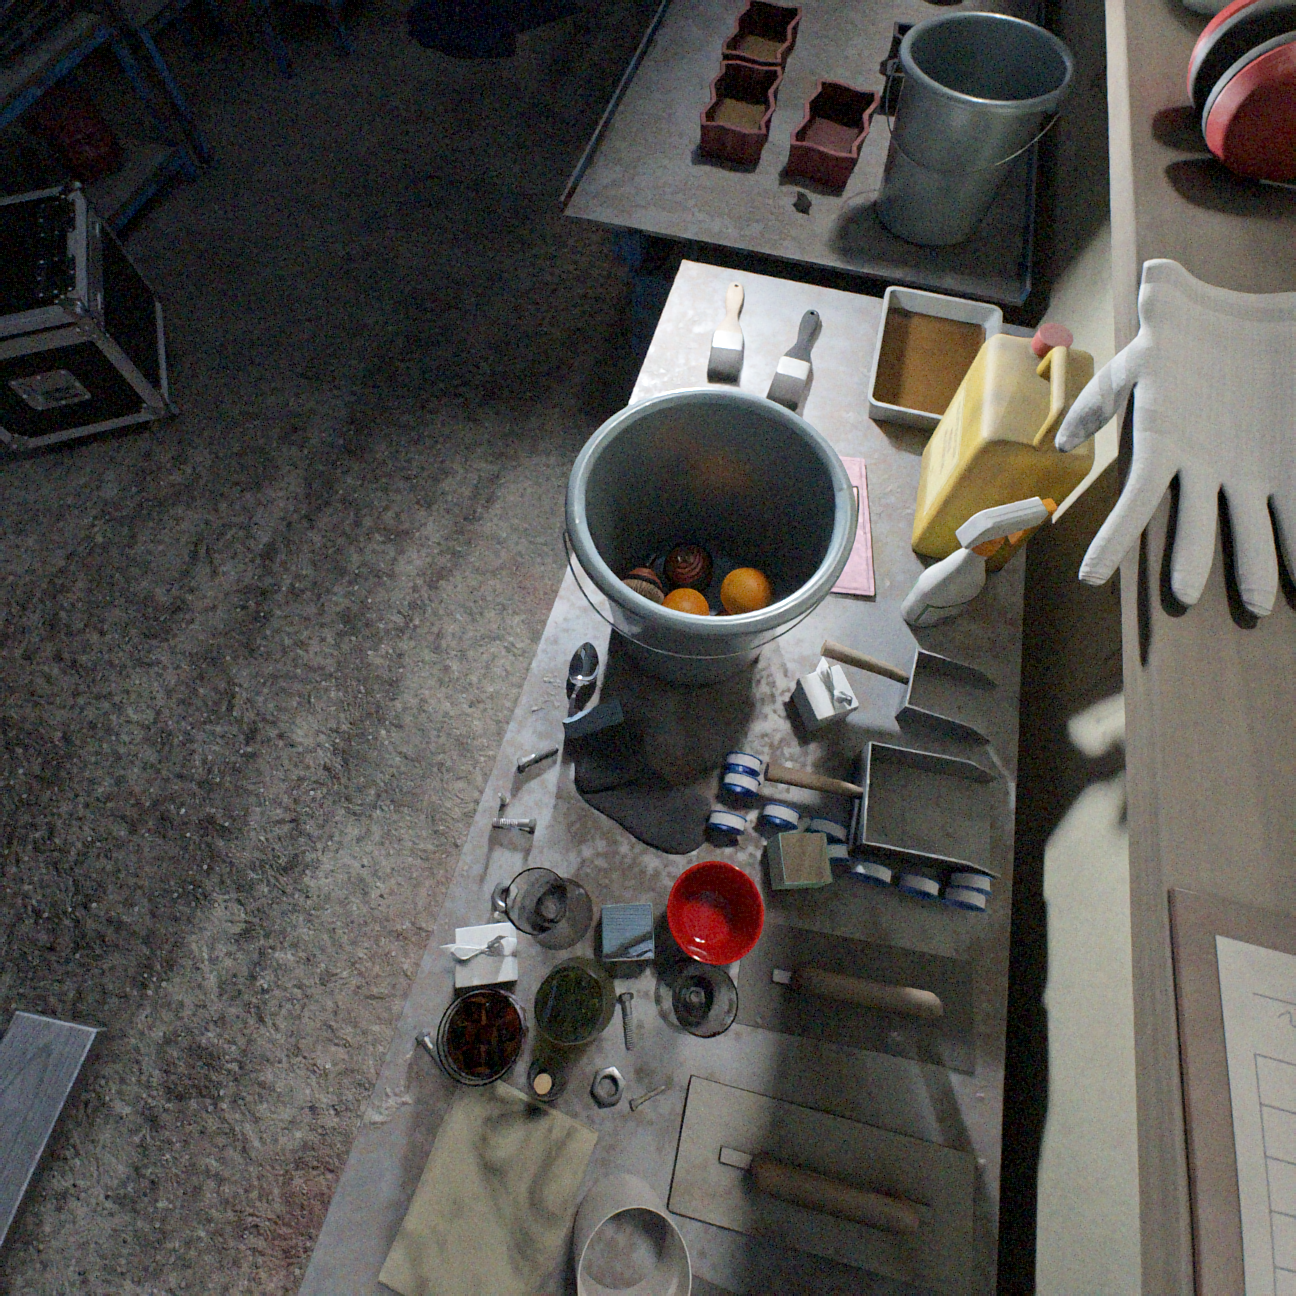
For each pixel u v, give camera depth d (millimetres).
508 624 1872
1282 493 364
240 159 2740
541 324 2362
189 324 2346
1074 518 977
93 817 1640
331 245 2527
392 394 2220
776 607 638
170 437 2135
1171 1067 263
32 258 1785
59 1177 1346
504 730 1745
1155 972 282
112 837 1621
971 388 864
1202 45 487
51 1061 1396
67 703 1762
